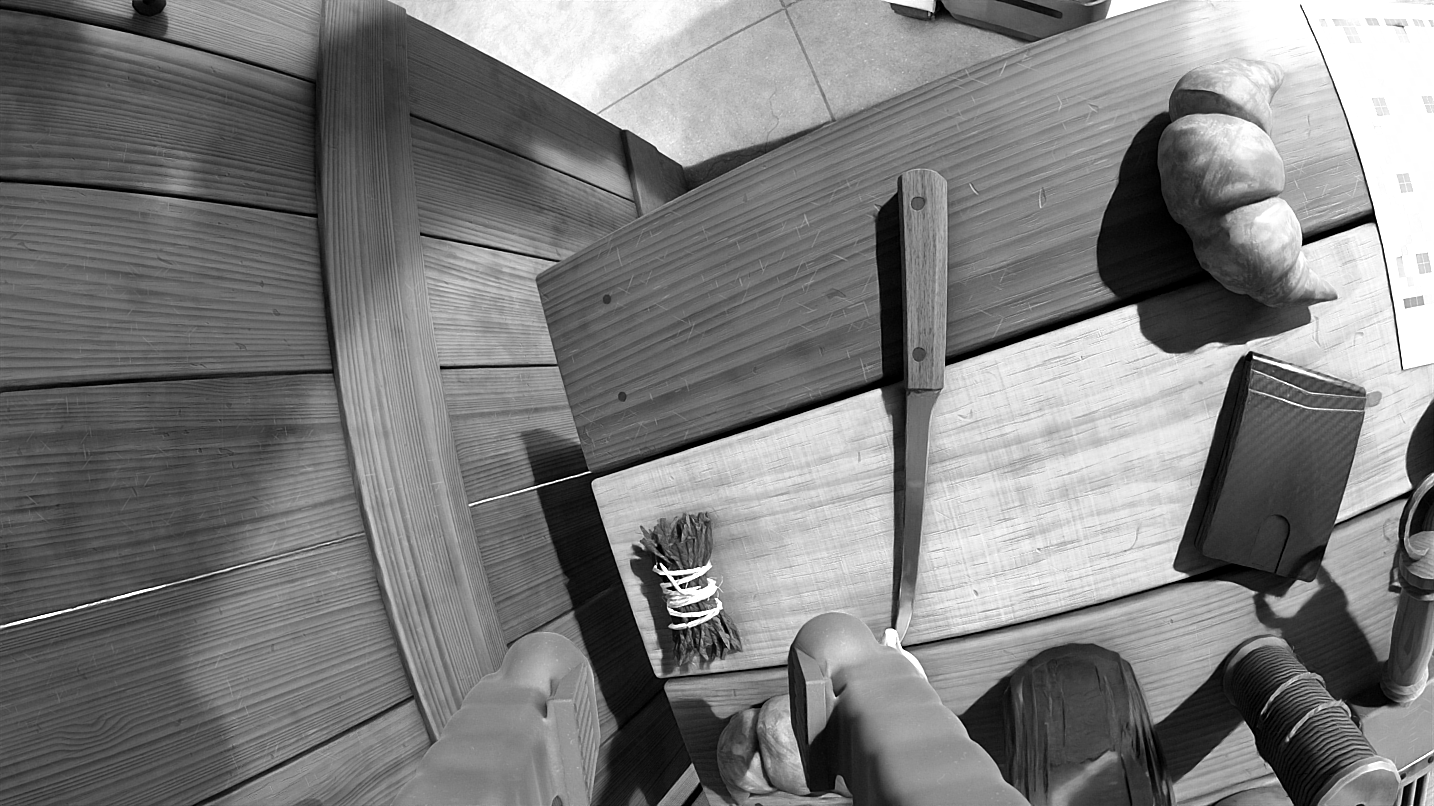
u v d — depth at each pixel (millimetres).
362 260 453
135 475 262
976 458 292
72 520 216
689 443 365
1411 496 154
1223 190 195
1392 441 197
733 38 1130
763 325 333
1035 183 268
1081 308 266
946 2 855
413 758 401
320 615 369
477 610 494
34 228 201
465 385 559
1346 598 211
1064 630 278
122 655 225
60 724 170
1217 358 239
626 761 637
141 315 279
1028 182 270
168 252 300
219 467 321
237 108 353
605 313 374
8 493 177
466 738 127
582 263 379
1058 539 278
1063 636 279
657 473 368
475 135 630
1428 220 174
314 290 418
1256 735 188
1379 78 175
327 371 425
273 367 375
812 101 1079
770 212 325
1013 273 277
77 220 232
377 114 481
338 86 439
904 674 160
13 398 187
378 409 446
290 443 378
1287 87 205
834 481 324
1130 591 264
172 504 284
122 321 265
